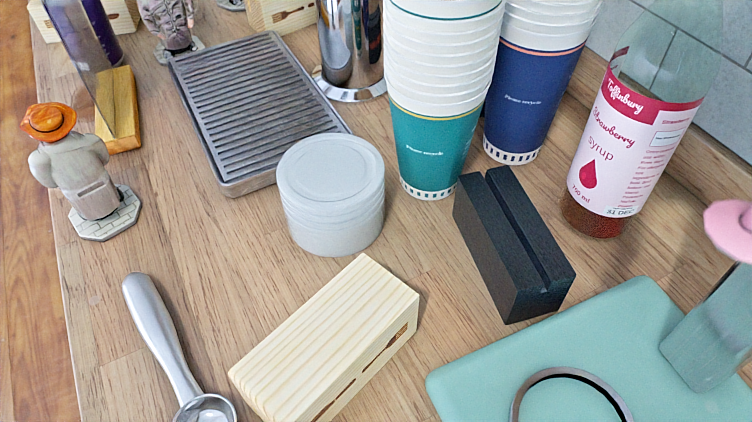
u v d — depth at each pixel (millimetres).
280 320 435
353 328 363
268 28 703
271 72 626
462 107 413
